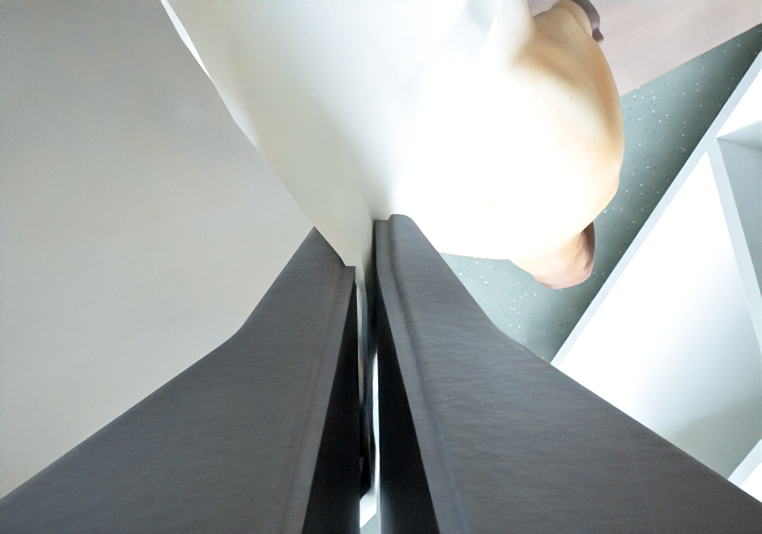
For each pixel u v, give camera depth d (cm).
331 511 10.2
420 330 11.0
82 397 14.5
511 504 8.5
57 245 15.8
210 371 10.3
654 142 167.2
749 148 150.8
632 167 169.3
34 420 14.3
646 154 168.2
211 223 15.8
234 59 12.8
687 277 162.2
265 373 10.3
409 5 14.4
